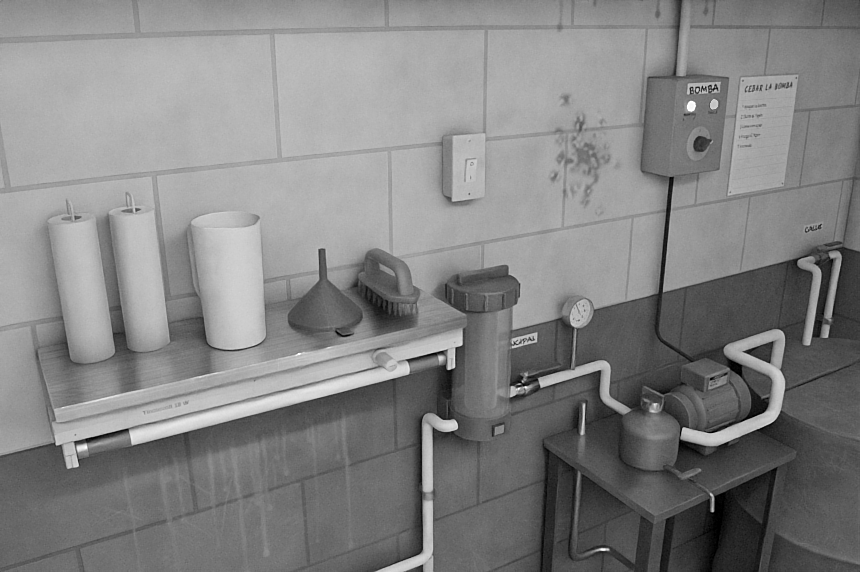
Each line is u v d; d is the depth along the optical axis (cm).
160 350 113.4
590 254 167.3
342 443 147.8
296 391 118.0
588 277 169.0
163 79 112.7
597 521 195.3
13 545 120.4
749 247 195.8
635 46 157.4
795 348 203.2
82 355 108.4
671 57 163.4
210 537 138.6
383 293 126.1
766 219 196.2
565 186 158.3
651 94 161.1
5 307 110.2
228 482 137.4
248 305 112.0
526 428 172.4
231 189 122.7
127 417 103.5
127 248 107.5
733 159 182.6
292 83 122.9
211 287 110.1
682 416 164.6
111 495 126.6
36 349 114.1
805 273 212.4
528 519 181.5
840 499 165.6
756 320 206.4
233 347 113.1
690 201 179.2
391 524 159.9
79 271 104.6
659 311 180.8
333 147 129.7
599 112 157.4
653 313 183.6
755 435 174.9
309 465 145.3
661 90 158.6
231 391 110.5
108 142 111.2
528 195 154.0
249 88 119.6
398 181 137.9
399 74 132.1
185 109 115.6
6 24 100.3
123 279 109.4
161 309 112.9
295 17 120.1
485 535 175.5
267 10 117.6
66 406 97.0
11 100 103.2
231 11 114.9
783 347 189.3
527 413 171.2
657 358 189.1
